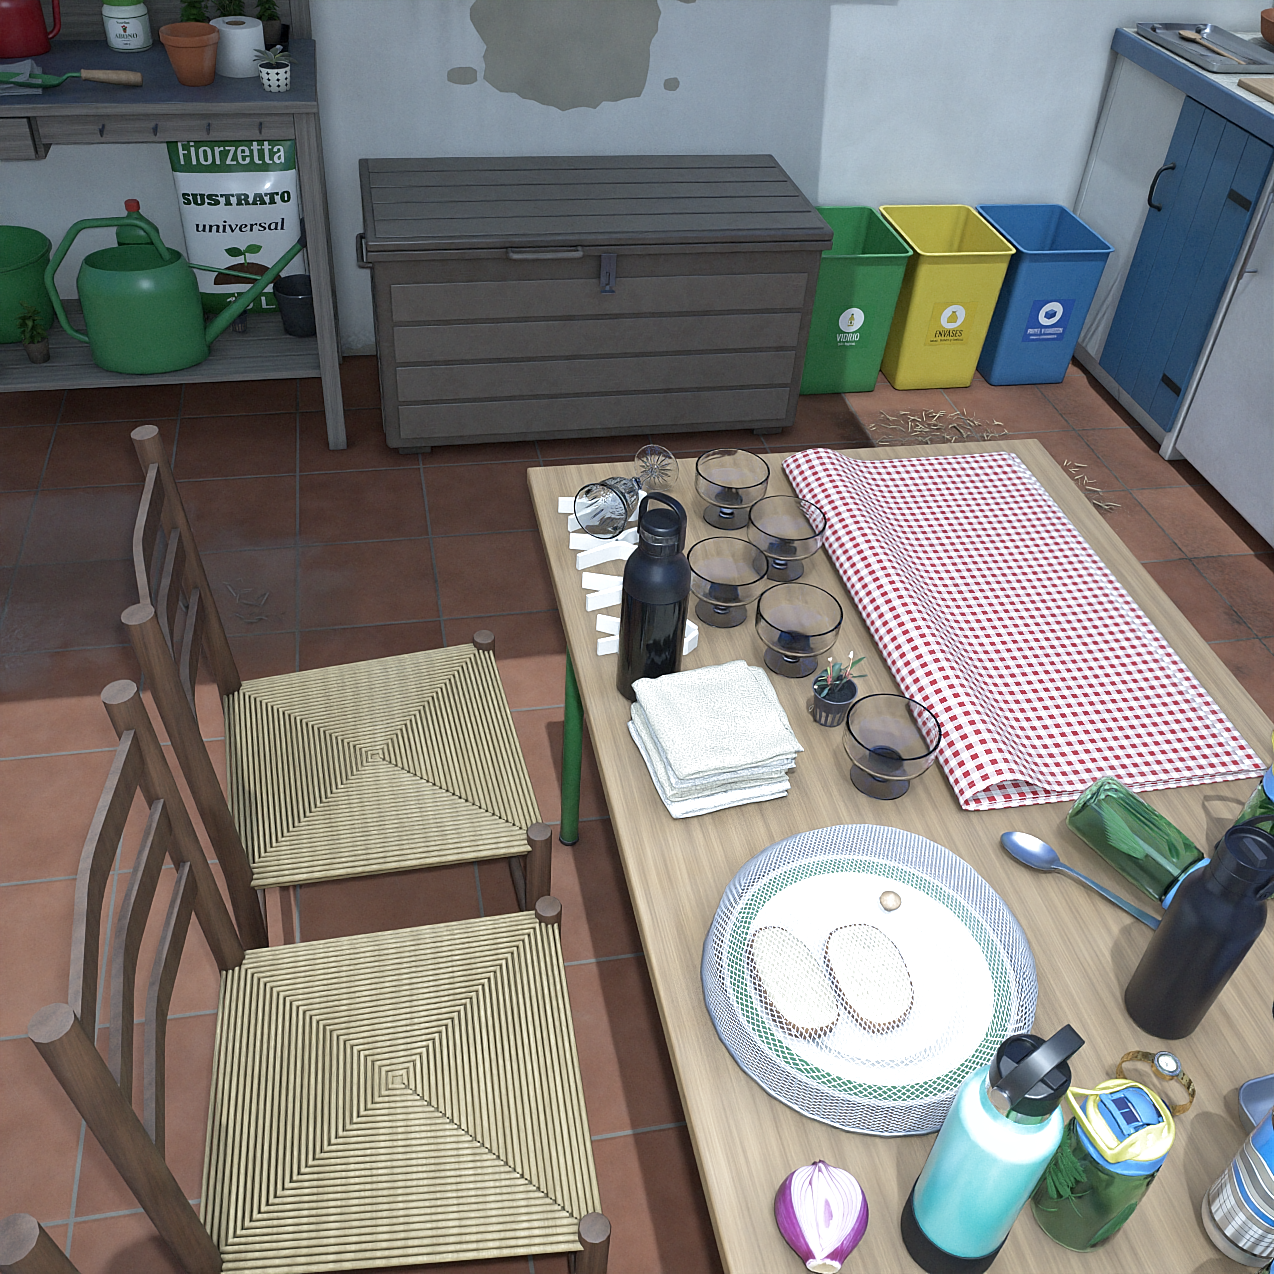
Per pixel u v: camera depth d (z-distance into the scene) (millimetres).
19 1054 1824
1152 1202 1000
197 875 1338
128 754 1170
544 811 2257
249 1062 1359
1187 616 2827
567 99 3176
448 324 2909
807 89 3286
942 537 1688
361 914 2058
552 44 3082
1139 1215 991
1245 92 2945
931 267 3302
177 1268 1609
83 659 2485
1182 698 1464
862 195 3514
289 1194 1253
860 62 3268
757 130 3331
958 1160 849
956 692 1391
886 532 1655
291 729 1757
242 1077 1345
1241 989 1164
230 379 2959
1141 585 1650
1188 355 3187
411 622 2637
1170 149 3181
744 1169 1001
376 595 2699
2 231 3050
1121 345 3470
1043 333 3519
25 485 2930
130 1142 1007
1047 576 1636
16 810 2178
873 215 3479
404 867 1594
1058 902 1231
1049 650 1518
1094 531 1741
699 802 1283
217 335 2982
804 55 3227
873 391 3542
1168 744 1403
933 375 3541
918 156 3472
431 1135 1312
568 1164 1294
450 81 3089
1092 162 3557
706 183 3115
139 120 2539
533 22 3040
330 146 3131
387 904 2077
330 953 1473
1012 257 3397
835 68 3265
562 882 2136
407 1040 1396
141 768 1210
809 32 3191
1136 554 3004
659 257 2909
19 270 2892
